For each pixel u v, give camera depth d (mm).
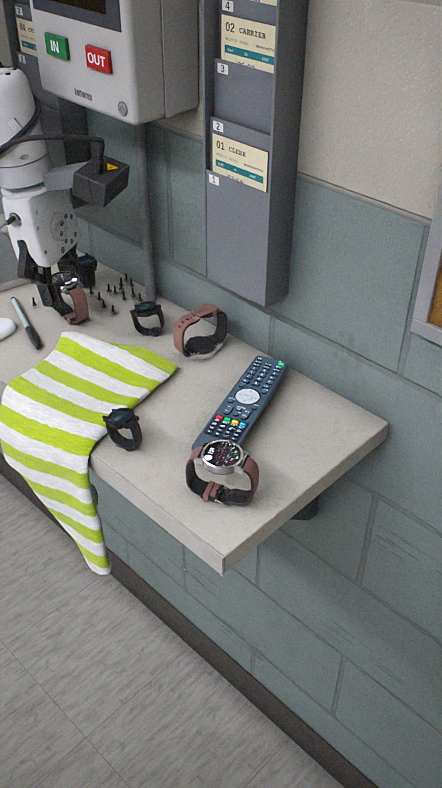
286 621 1347
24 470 963
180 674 1667
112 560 1826
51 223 995
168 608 1708
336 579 1170
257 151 825
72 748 1537
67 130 1076
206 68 820
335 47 742
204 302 1089
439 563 980
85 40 849
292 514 837
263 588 1352
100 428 896
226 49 809
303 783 1483
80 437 886
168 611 1717
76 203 1146
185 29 845
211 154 883
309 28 754
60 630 1754
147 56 824
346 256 855
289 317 972
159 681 1653
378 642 1166
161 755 1526
